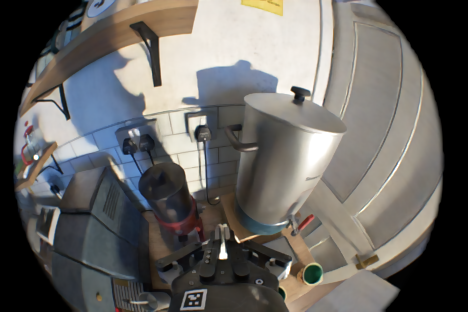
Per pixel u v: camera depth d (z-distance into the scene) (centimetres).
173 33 20.9
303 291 30.7
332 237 51.8
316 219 66.3
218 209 64.7
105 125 30.7
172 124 38.9
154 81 28.8
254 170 28.1
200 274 7.2
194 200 40.3
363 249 30.2
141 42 20.8
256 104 21.9
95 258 13.6
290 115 18.4
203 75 33.0
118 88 26.2
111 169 40.0
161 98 33.4
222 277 7.8
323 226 59.2
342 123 20.1
